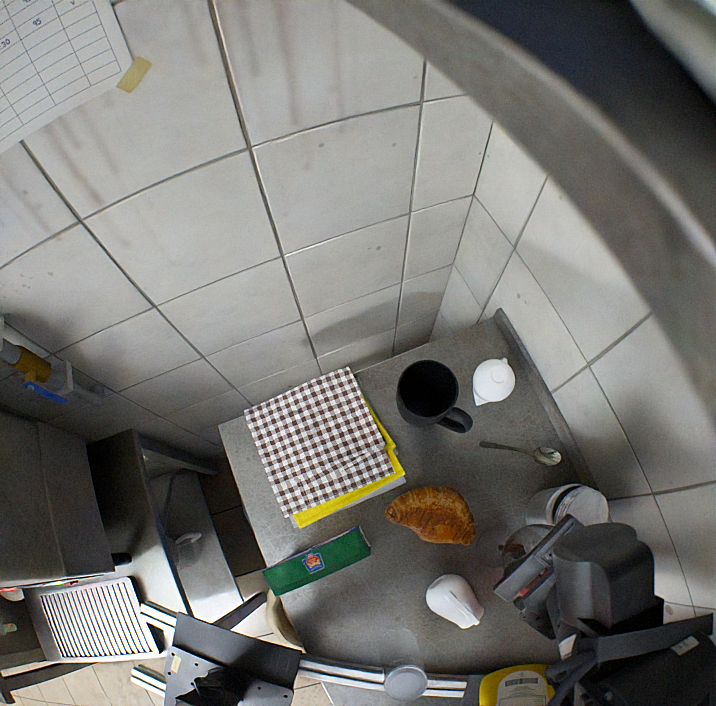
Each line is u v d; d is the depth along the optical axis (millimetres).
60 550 508
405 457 607
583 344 488
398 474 590
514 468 591
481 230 643
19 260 354
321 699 1039
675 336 55
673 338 56
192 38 258
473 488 582
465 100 434
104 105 271
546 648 458
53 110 245
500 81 72
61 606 647
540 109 66
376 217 582
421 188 560
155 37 241
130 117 296
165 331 610
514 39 65
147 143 329
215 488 1393
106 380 653
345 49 325
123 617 655
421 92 405
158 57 259
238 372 848
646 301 60
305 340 843
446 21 77
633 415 423
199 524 1190
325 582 528
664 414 367
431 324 1053
